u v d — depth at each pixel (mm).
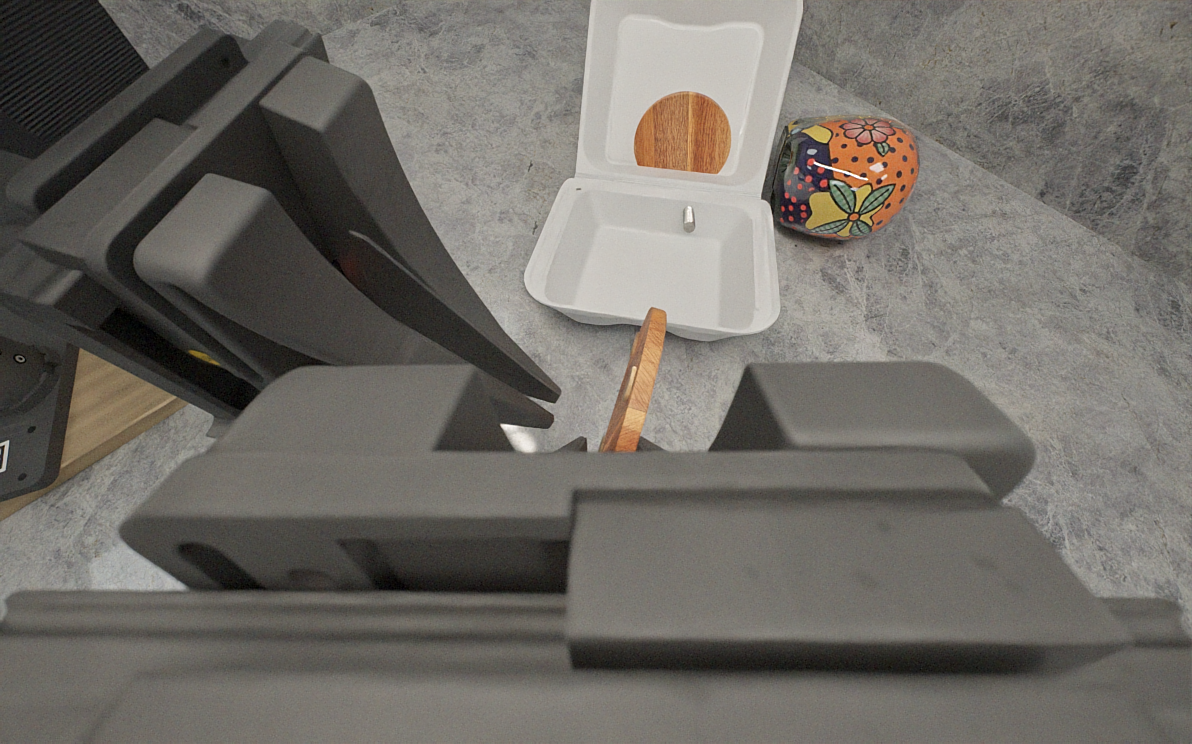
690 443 352
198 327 81
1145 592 305
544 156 492
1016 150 450
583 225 414
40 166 62
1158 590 306
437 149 498
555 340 392
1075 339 390
